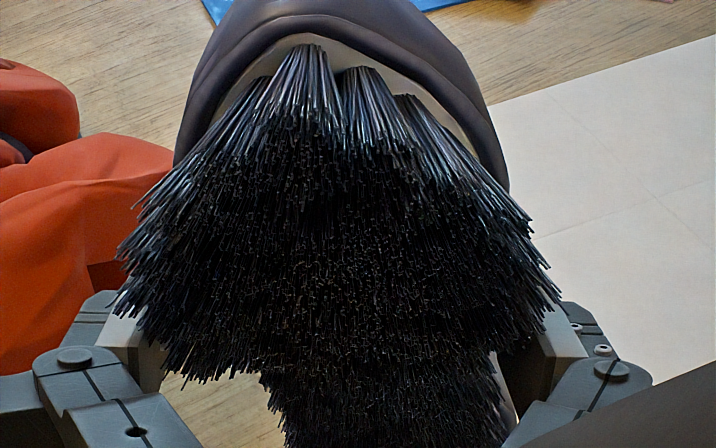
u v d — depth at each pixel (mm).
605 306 471
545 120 547
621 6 603
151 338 166
